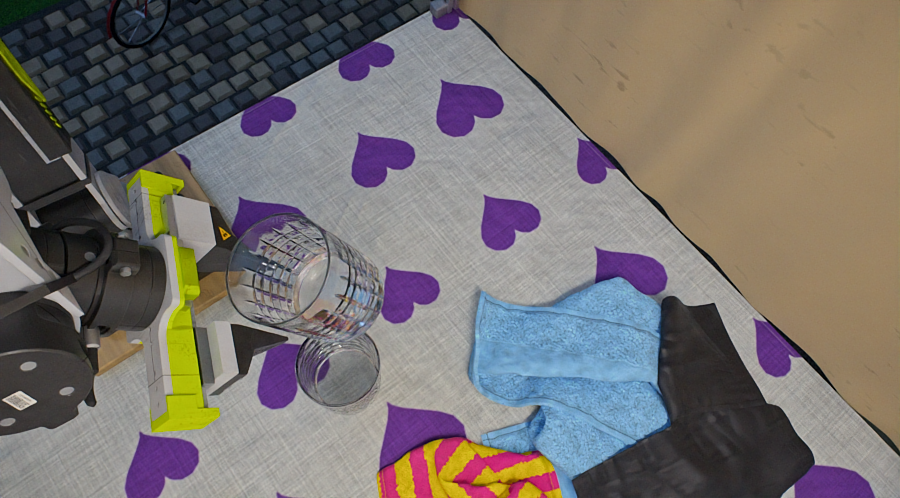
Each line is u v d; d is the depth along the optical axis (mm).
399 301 668
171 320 369
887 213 486
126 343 619
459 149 750
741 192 605
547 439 574
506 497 565
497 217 715
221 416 610
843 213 522
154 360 360
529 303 675
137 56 5594
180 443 598
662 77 610
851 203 510
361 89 777
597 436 588
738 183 601
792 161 533
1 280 274
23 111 443
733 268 685
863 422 644
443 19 831
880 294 539
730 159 593
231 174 718
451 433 616
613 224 720
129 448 593
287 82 5584
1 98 432
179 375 359
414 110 769
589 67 691
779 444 625
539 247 703
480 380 632
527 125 769
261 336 418
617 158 753
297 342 644
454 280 681
